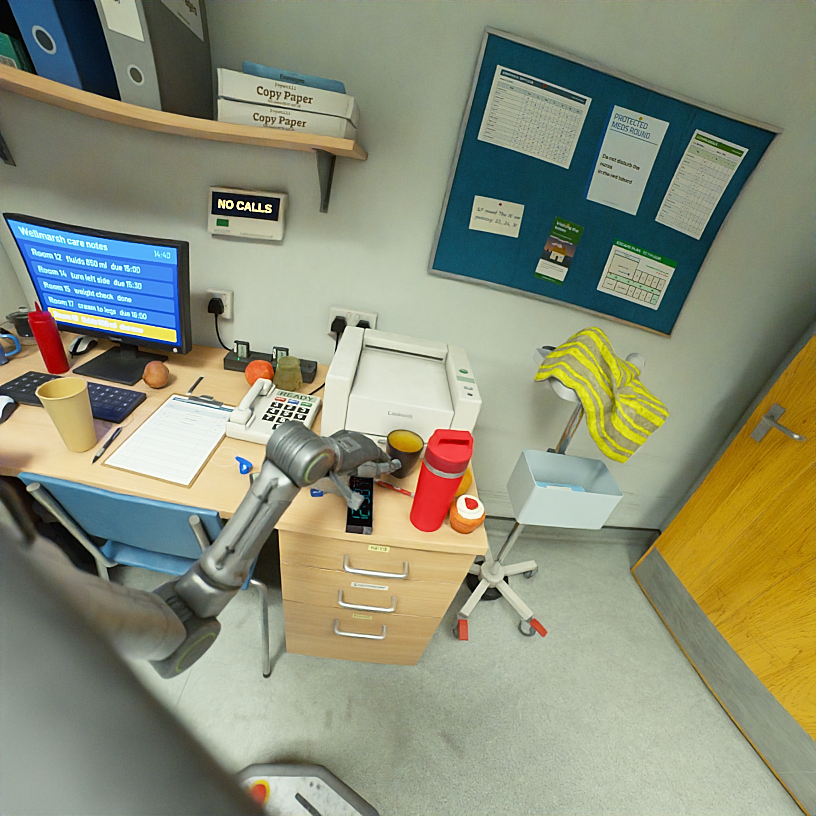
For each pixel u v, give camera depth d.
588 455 1.546
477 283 1.158
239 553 0.485
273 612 1.223
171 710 0.069
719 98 0.859
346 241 1.079
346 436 0.667
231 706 0.937
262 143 0.809
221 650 1.061
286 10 0.754
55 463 0.659
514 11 0.763
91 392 0.849
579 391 0.832
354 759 0.899
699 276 1.113
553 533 1.815
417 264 1.123
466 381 0.946
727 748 1.095
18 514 0.203
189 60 0.701
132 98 0.633
